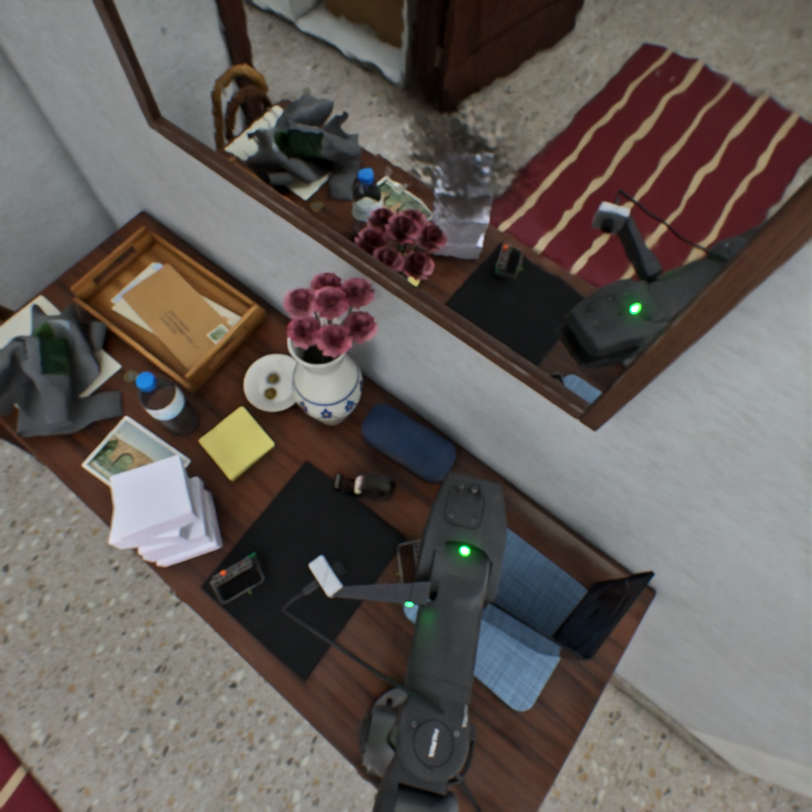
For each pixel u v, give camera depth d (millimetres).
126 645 1513
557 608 820
